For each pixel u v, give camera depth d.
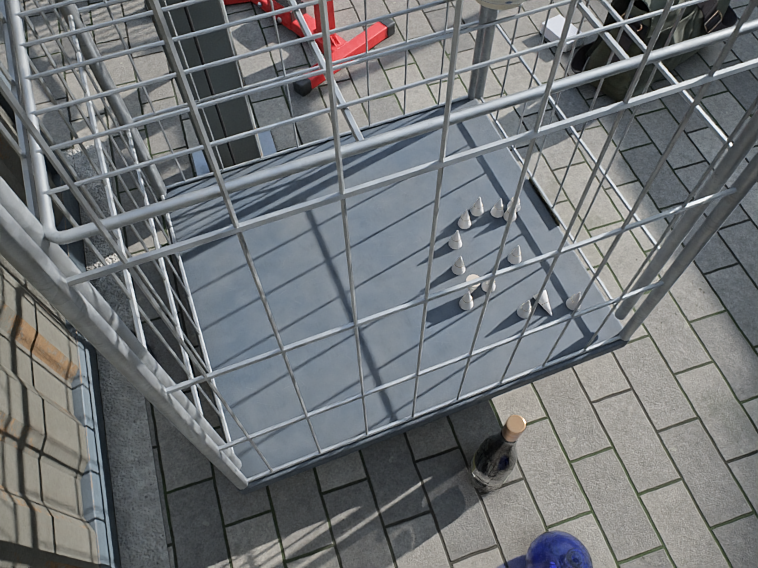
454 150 1.478
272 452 1.141
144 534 1.240
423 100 1.796
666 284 1.039
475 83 1.511
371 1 2.012
